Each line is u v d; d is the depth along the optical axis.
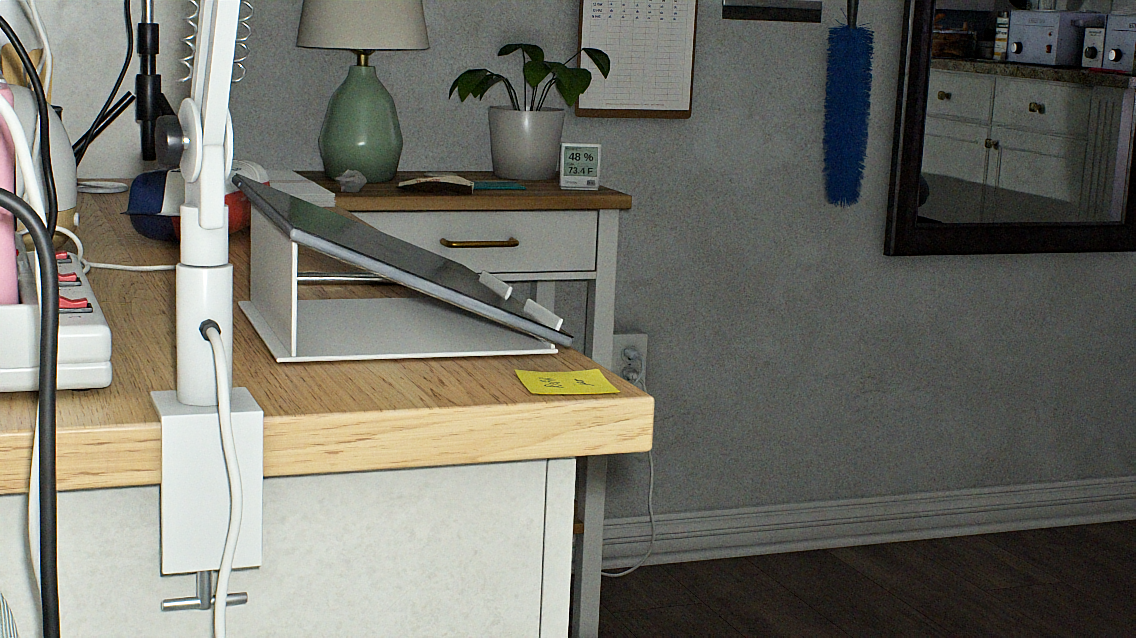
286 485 0.870
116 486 0.837
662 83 2.884
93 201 1.542
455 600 0.920
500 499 0.918
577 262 2.520
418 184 2.417
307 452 0.818
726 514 3.135
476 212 2.444
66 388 0.824
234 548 0.769
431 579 0.912
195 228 0.787
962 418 3.299
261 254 1.018
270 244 0.981
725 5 2.841
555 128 2.654
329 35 2.439
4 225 0.808
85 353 0.823
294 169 2.701
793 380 3.136
